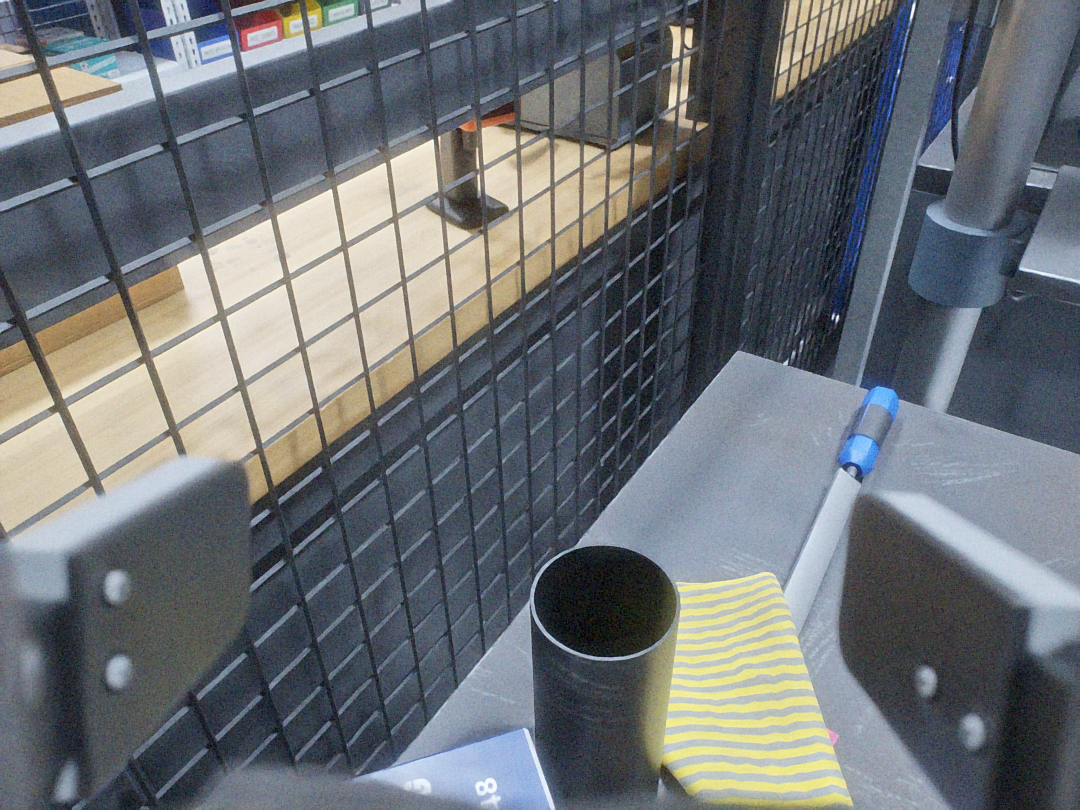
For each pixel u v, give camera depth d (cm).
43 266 46.7
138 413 68.3
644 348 137.3
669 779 45.3
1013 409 139.3
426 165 109.1
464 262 87.9
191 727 74.7
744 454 66.1
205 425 66.9
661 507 61.6
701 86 117.2
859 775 45.3
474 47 59.4
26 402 69.8
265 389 70.6
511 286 87.2
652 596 38.8
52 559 6.8
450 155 92.9
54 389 41.0
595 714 35.7
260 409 68.5
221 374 72.5
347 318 58.0
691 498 62.3
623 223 110.1
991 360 137.0
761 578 54.2
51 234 46.5
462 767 33.0
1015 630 6.8
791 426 68.8
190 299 82.7
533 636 36.1
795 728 46.4
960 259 93.0
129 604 7.6
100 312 78.0
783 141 164.1
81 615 6.9
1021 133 85.5
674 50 149.4
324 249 90.7
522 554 122.8
